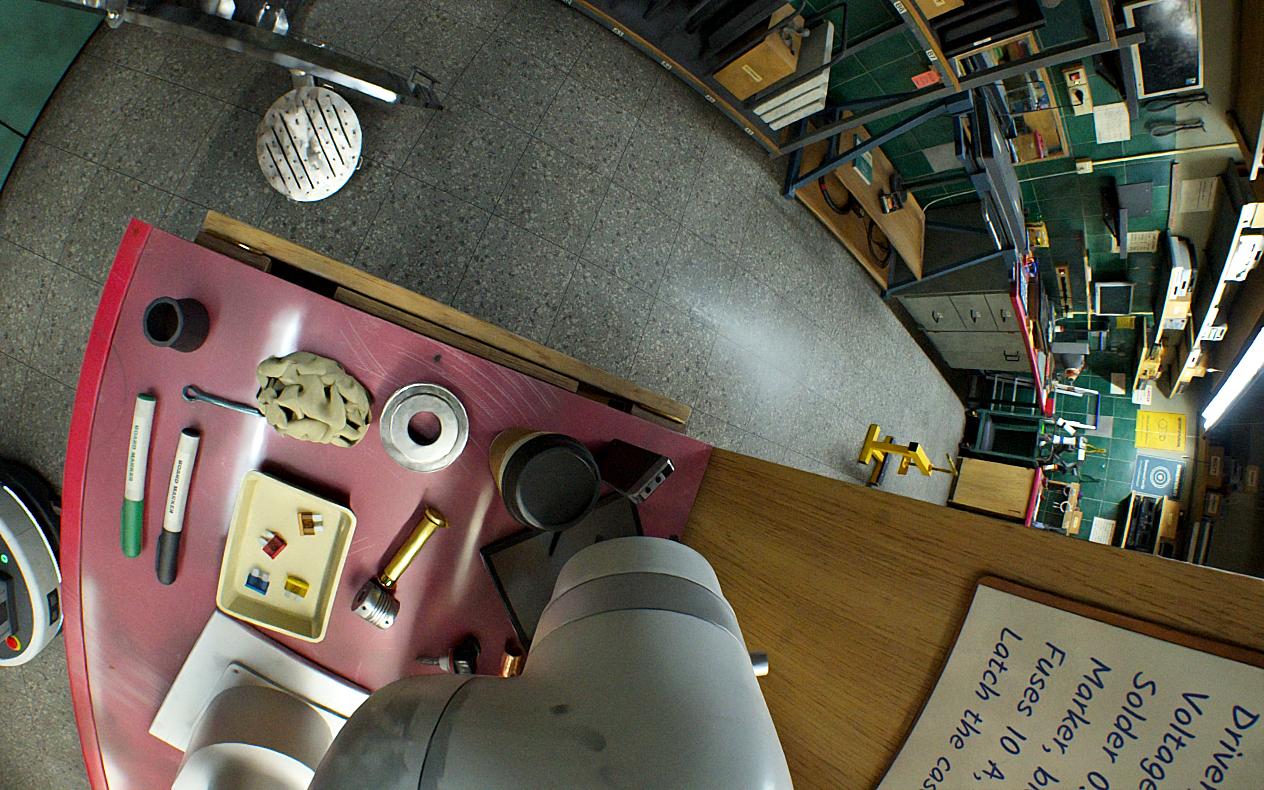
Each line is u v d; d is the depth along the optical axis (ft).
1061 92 3.078
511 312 3.897
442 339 1.102
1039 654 0.452
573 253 4.146
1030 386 9.715
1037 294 5.665
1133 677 0.285
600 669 0.292
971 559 0.666
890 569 0.821
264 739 0.603
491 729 0.233
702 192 4.875
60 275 1.713
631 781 0.186
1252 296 2.345
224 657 0.723
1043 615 0.478
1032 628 0.486
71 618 0.492
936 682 0.600
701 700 0.251
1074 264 5.684
